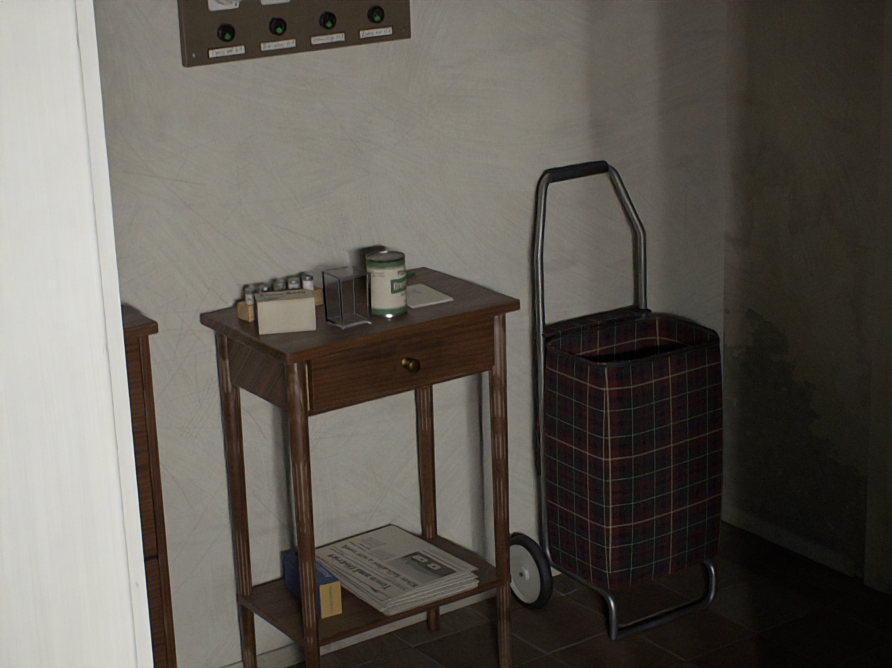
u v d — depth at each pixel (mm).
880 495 3981
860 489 4053
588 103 3934
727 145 4189
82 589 892
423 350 3403
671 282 4195
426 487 3833
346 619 3508
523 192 3887
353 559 3677
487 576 3673
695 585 4106
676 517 3836
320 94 3544
